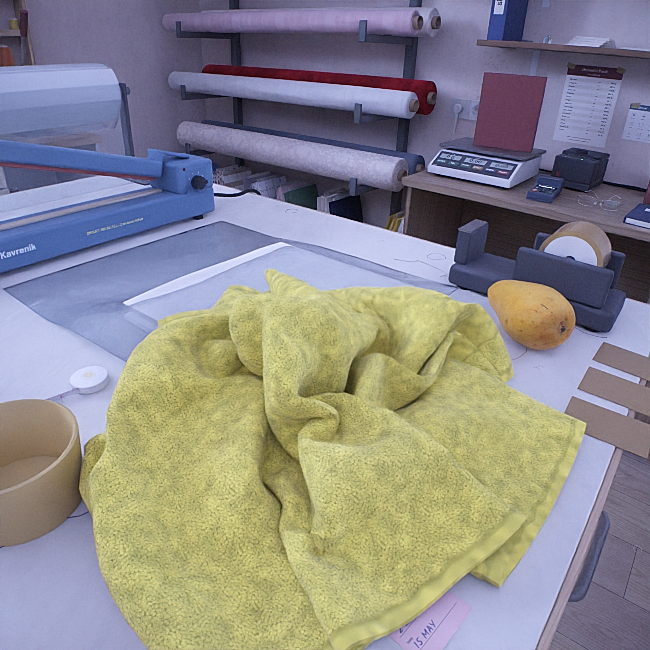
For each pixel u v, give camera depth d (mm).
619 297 567
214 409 355
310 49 2494
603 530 452
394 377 397
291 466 353
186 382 347
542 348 490
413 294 461
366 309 495
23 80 792
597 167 1675
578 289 542
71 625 254
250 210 897
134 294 593
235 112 2896
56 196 943
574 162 1681
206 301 524
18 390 425
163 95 2858
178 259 690
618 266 570
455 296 620
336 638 241
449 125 2206
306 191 2648
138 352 356
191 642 230
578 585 404
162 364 347
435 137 2268
